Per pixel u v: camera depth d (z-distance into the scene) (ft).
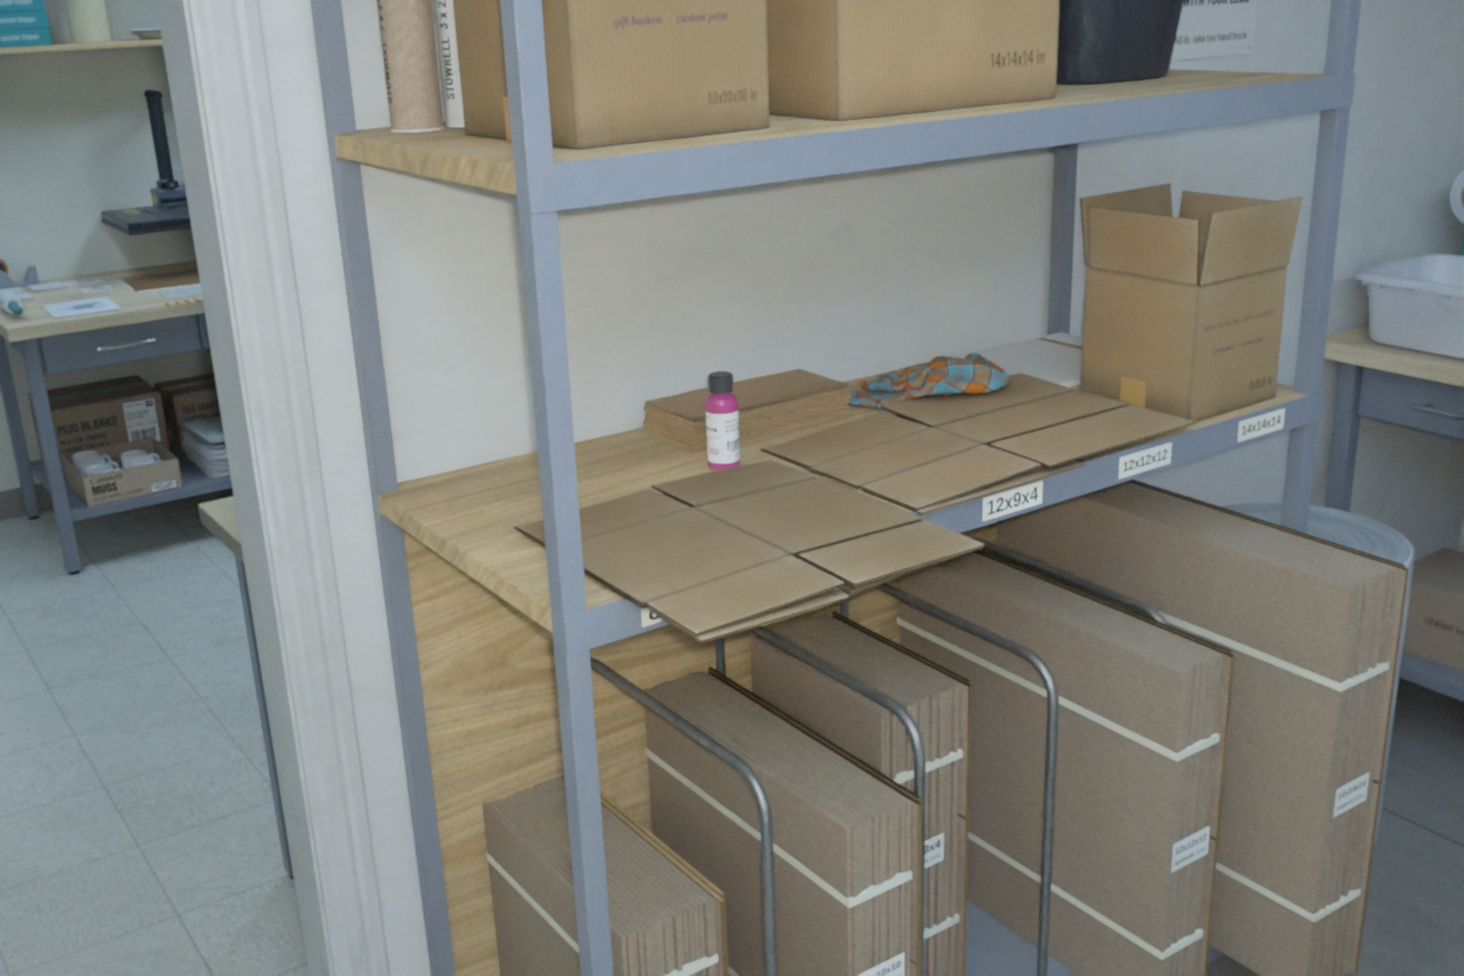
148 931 9.234
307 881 7.178
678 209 7.231
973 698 8.285
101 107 16.195
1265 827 7.749
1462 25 10.630
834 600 5.248
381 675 6.951
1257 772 7.713
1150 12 7.020
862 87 5.784
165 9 5.923
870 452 6.740
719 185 5.112
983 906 8.628
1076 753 7.683
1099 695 7.449
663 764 7.718
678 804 7.685
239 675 12.657
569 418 5.018
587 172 4.806
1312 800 7.458
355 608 6.785
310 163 6.143
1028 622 7.769
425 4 5.885
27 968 8.924
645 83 5.219
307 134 6.106
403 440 6.707
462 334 6.740
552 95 5.168
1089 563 8.392
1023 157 8.474
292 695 6.699
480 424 6.911
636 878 6.681
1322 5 9.666
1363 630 7.157
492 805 7.319
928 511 6.079
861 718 7.361
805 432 7.212
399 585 6.737
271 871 9.816
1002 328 8.733
